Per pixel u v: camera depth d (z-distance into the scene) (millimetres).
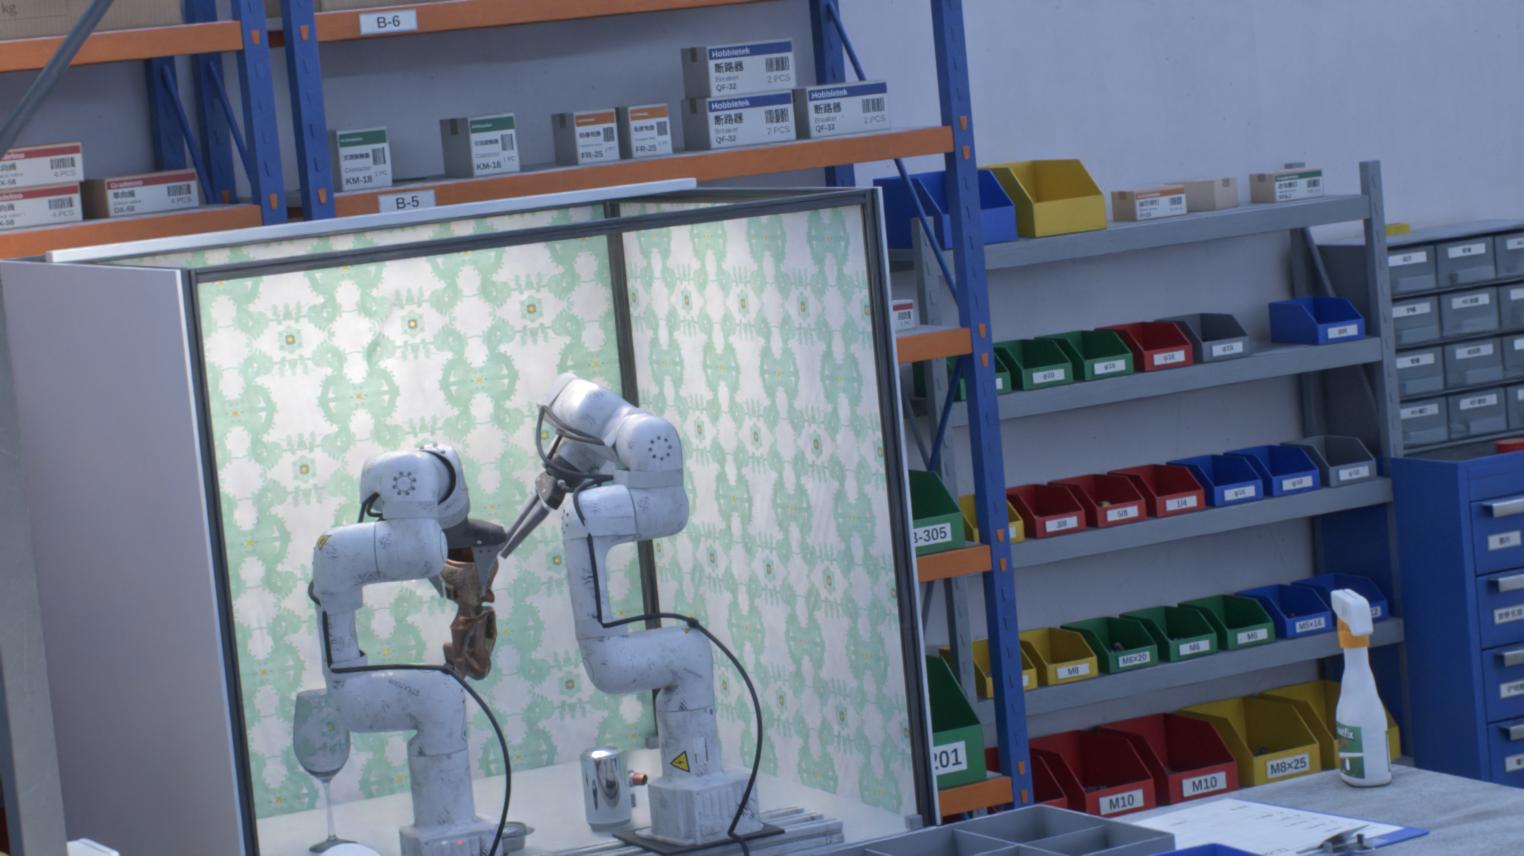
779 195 5484
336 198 5967
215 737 4931
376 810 5826
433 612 5952
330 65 6463
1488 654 7093
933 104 7030
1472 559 7065
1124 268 7246
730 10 6821
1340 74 7466
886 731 5437
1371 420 7291
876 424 5341
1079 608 7232
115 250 5385
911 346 6476
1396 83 7532
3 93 6195
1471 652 7075
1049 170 7029
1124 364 6919
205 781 4997
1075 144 7181
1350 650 4586
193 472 4866
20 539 3283
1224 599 7230
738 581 5817
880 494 5358
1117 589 7272
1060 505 6955
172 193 5959
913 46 7004
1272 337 7257
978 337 6535
